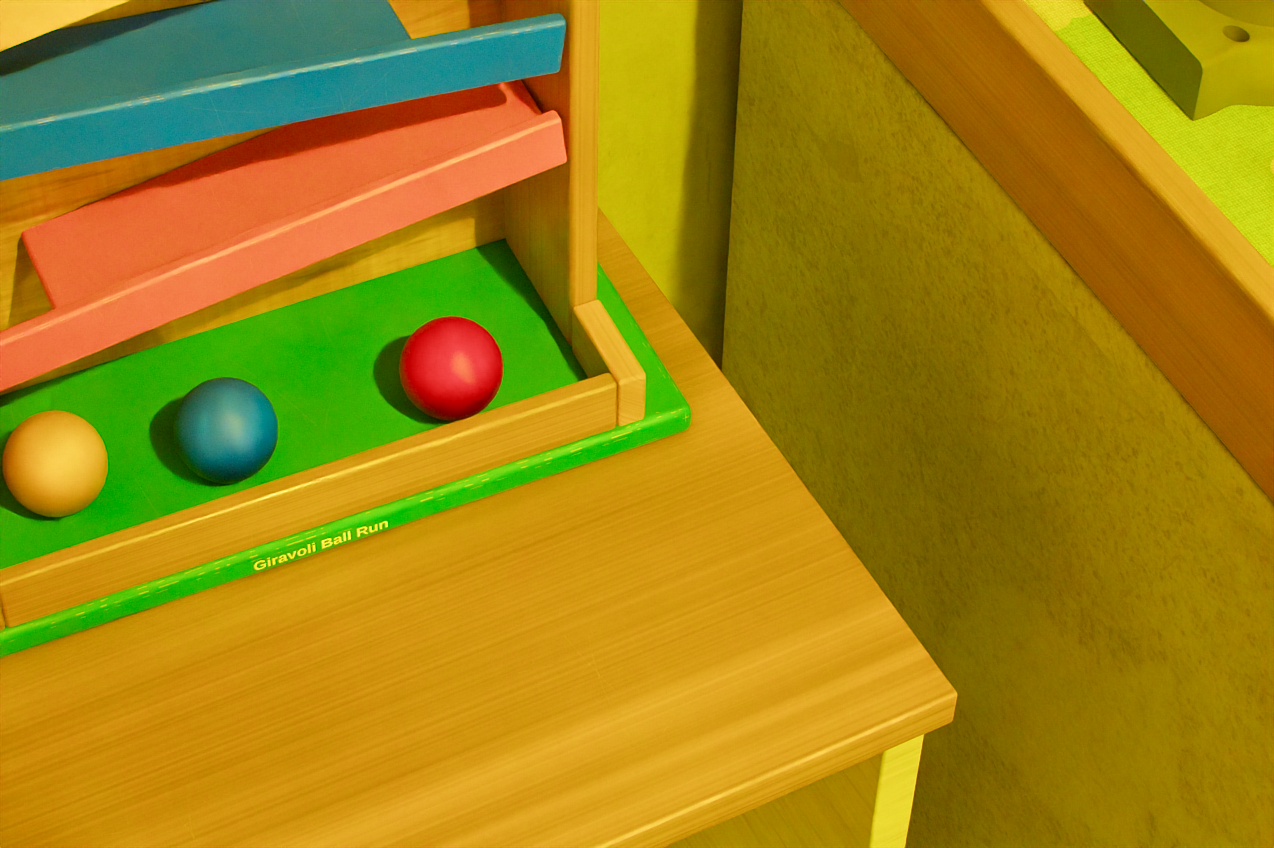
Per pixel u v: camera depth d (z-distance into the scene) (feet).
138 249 3.428
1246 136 3.547
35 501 3.451
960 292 3.909
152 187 3.492
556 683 3.425
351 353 3.717
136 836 3.264
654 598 3.514
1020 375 3.830
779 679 3.434
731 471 3.653
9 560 3.476
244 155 3.511
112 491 3.553
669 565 3.549
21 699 3.391
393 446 3.497
